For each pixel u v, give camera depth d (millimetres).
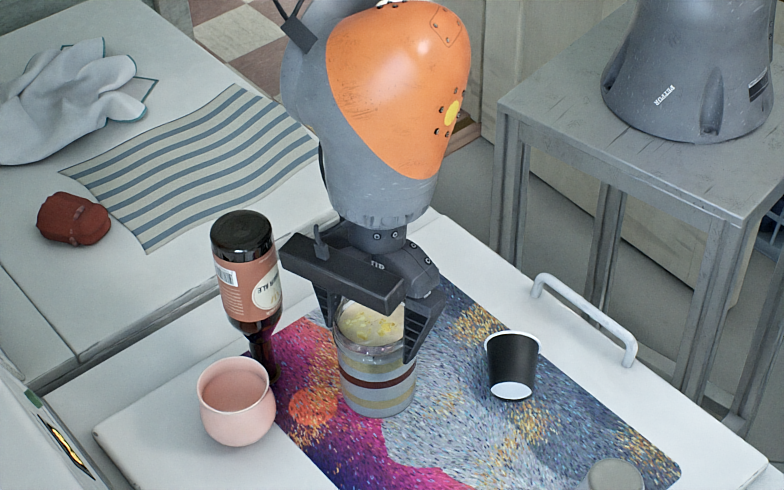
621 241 2671
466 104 3030
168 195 1468
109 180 1494
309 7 958
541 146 1562
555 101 1565
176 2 2046
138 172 1504
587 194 2698
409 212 979
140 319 1314
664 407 1165
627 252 2643
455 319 1262
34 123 1557
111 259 1385
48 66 1611
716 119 1485
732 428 2103
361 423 1162
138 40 1736
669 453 1124
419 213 998
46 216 1386
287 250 1019
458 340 1240
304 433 1155
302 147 1531
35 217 1446
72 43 1736
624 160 1468
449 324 1257
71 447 1117
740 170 1446
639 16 1469
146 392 1231
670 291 2548
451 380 1199
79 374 1295
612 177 1500
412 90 885
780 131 1501
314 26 949
